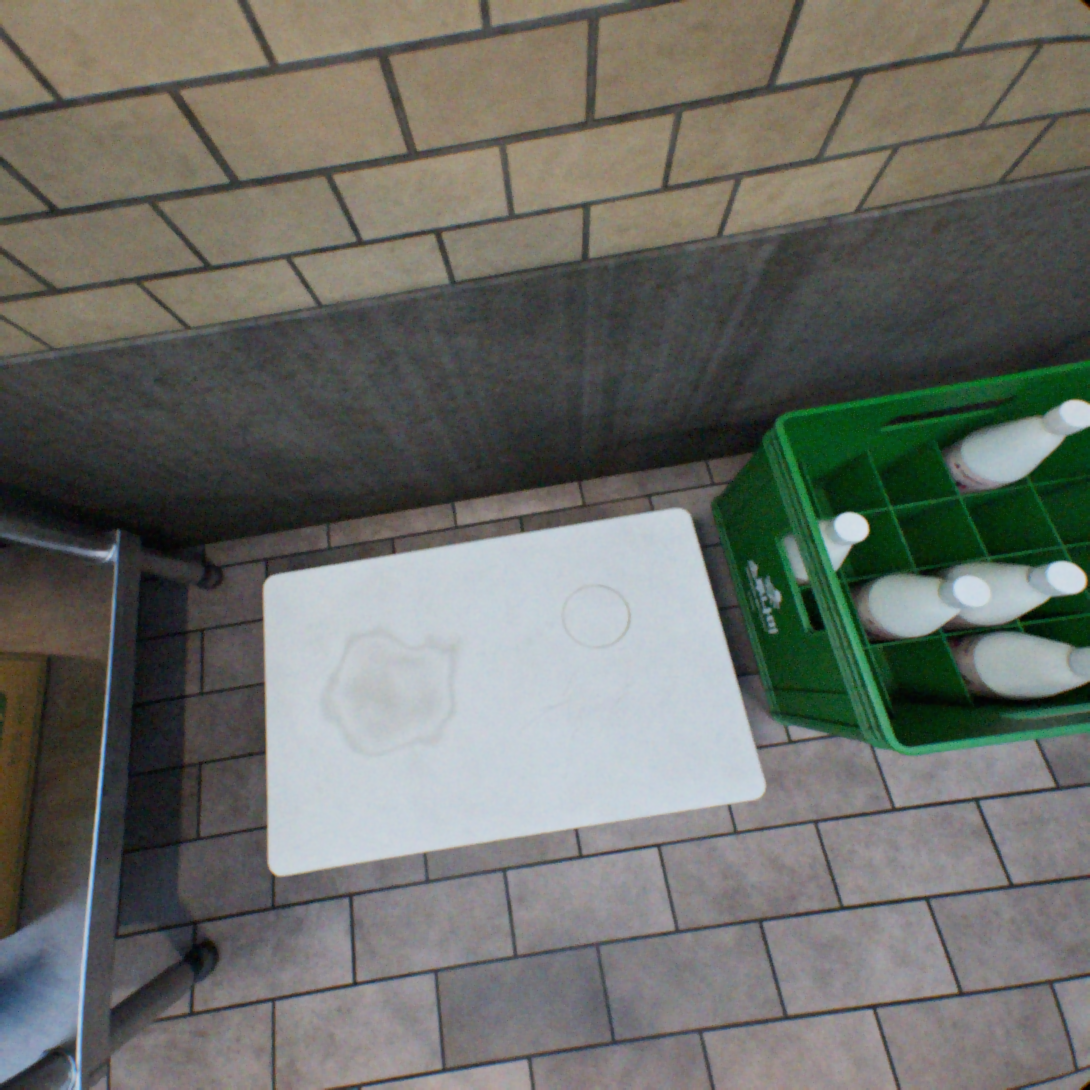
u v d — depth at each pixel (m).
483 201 0.329
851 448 0.654
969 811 0.664
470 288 0.390
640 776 0.525
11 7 0.211
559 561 0.593
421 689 0.562
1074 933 0.624
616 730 0.539
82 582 0.610
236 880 0.692
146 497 0.639
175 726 0.753
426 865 0.683
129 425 0.491
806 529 0.516
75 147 0.268
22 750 0.543
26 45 0.226
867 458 0.673
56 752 0.558
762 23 0.262
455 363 0.477
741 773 0.520
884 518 0.663
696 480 0.810
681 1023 0.621
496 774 0.534
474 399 0.541
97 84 0.245
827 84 0.295
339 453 0.608
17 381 0.414
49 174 0.279
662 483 0.812
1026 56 0.299
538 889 0.667
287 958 0.664
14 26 0.219
